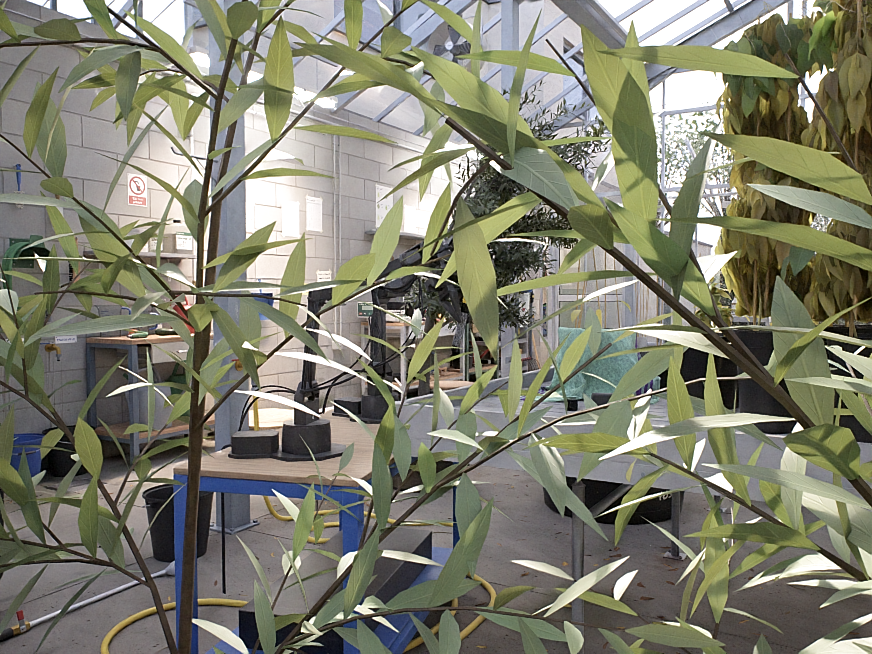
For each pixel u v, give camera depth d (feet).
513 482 13.752
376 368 8.020
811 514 11.712
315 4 22.496
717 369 6.436
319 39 19.200
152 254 15.947
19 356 1.474
